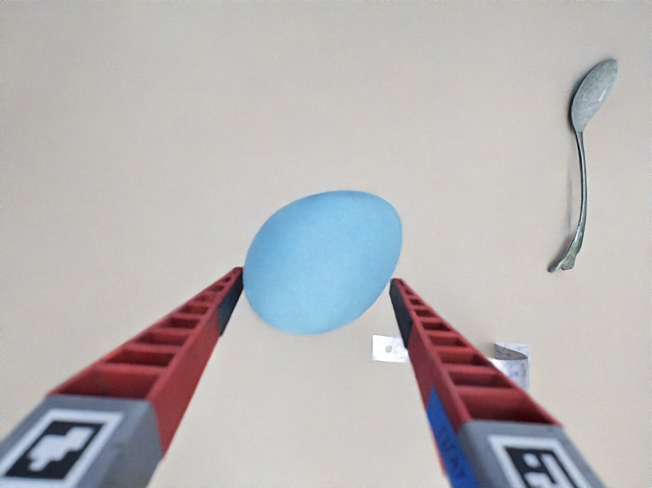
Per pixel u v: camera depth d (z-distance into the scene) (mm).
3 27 257
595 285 267
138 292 238
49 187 243
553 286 264
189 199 250
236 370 237
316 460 233
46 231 239
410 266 257
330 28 279
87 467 53
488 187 271
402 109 274
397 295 126
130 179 249
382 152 268
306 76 271
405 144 270
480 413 78
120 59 261
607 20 302
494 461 59
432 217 263
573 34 297
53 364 228
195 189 252
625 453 250
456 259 260
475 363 91
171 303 239
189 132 257
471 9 292
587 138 284
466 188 269
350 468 234
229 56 268
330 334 245
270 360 239
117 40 263
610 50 298
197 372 91
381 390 243
